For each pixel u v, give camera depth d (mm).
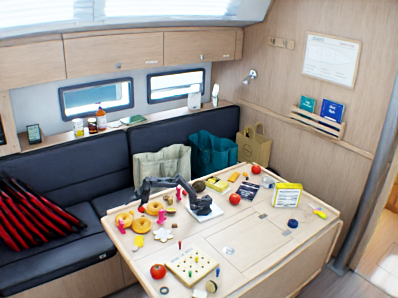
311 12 1842
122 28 1809
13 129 1641
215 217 1516
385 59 1522
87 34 1690
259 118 2523
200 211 1507
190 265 1194
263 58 2313
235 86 2668
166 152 2162
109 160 2058
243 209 1582
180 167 2046
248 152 2511
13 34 1320
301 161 2258
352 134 1839
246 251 1303
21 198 1338
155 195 1646
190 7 1759
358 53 1646
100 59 1794
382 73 1562
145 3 1591
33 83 1600
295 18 1962
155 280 1141
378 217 1779
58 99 2121
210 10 1859
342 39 1708
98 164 2016
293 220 1463
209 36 2217
